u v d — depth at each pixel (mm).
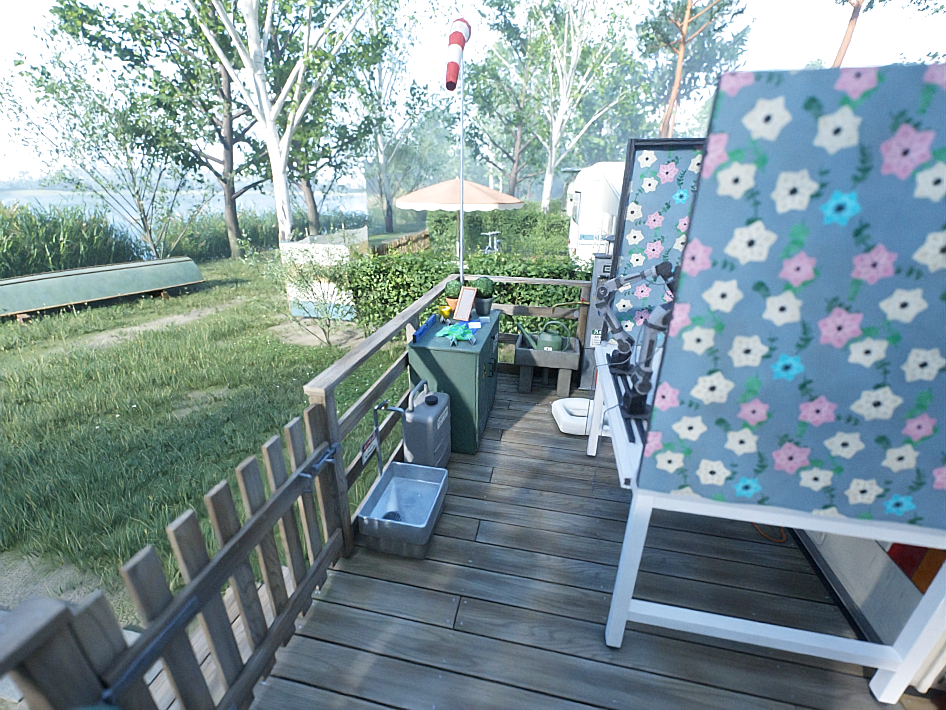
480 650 1545
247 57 7154
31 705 770
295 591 1539
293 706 1373
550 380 3713
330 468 1723
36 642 711
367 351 1919
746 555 1957
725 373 1066
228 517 1176
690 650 1551
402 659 1520
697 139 1928
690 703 1391
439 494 2015
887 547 1526
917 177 839
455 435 2638
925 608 1251
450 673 1471
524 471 2525
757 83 832
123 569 895
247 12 6957
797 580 1833
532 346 3448
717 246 957
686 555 1953
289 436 1432
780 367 1025
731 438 1123
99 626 847
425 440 2220
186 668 1076
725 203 922
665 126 18188
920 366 964
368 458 2103
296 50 12961
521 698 1401
